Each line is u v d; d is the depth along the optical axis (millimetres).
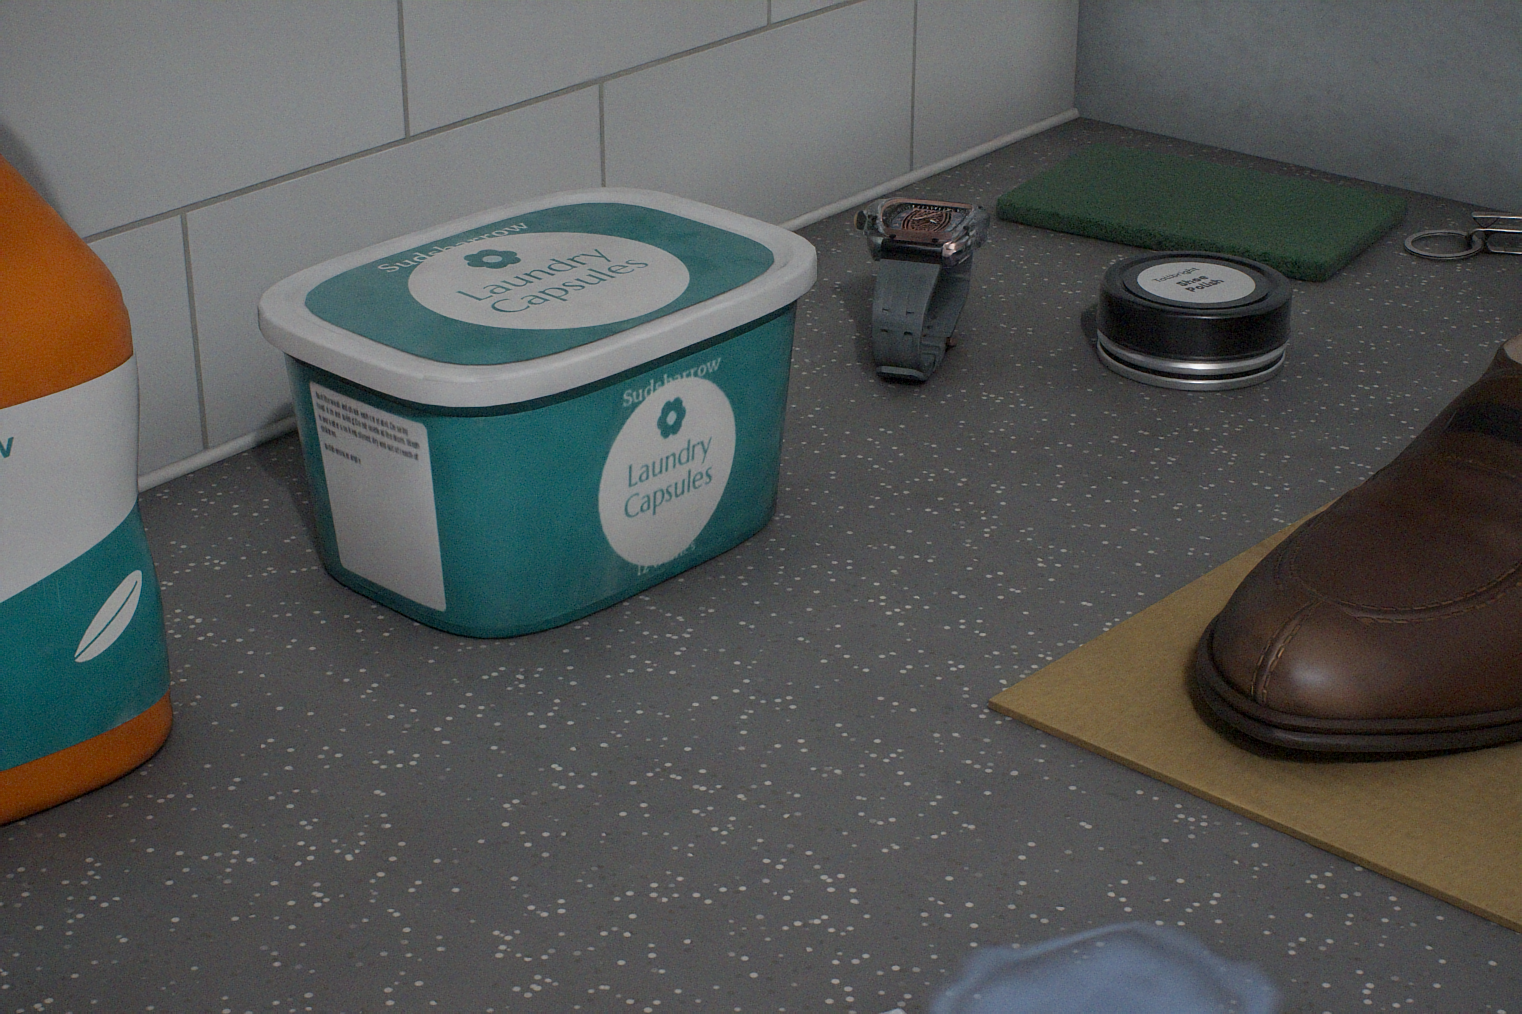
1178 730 730
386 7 906
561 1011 616
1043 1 1223
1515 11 1112
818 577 821
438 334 765
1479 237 1112
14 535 659
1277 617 713
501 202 977
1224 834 687
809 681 760
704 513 818
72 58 811
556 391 744
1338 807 694
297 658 772
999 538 847
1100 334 983
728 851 679
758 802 700
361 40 901
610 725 737
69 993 622
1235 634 719
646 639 783
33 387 647
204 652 775
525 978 628
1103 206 1119
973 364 981
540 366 739
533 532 767
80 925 647
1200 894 662
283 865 672
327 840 683
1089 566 829
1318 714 702
